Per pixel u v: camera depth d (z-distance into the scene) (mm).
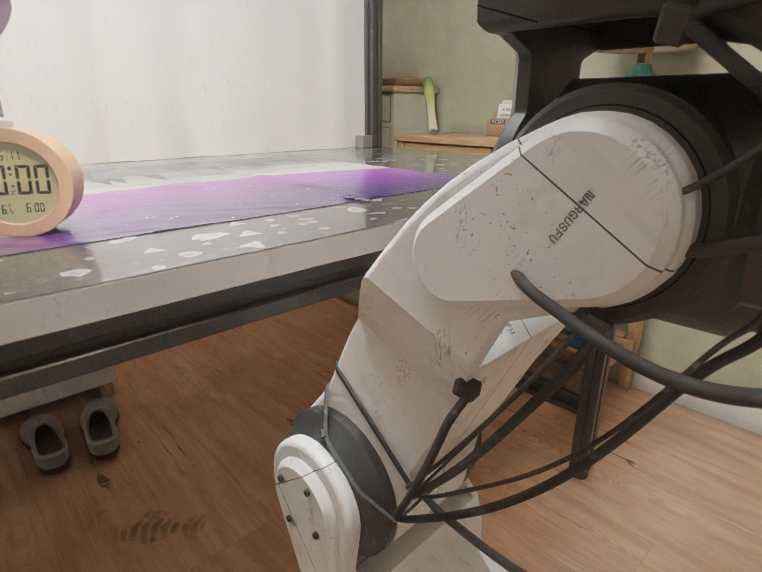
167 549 1076
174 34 1148
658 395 242
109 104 1095
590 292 217
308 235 494
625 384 1688
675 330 1581
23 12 952
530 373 1353
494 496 1228
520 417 268
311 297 510
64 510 1178
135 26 1083
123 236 482
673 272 208
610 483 1273
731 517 1169
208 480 1275
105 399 1532
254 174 904
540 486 299
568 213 216
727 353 235
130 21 1075
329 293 525
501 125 1724
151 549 1076
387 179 872
